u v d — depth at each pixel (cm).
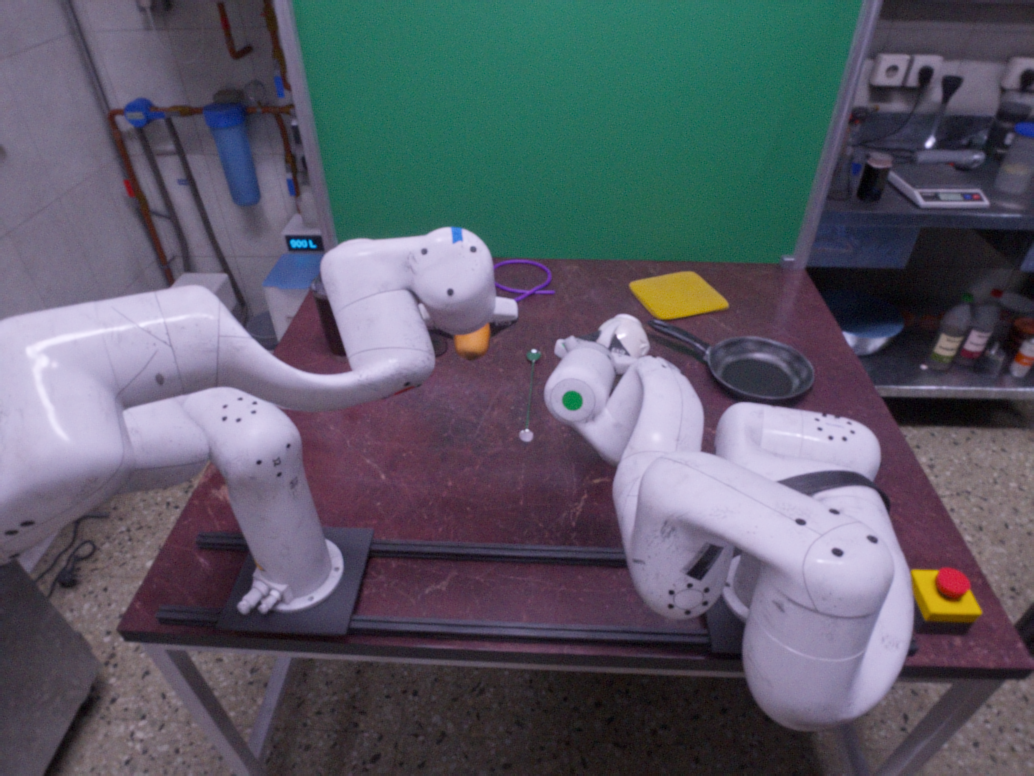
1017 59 193.7
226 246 250.9
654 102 146.6
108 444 44.2
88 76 211.1
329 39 141.7
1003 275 244.1
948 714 95.8
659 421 67.1
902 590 51.5
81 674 145.0
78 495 44.2
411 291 58.5
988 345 228.9
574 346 86.6
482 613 91.5
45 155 193.6
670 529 50.6
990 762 144.9
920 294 251.0
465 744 150.2
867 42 133.6
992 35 193.5
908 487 109.0
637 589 55.9
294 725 153.7
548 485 110.3
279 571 85.3
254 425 72.0
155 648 94.4
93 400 44.8
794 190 157.5
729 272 166.5
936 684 159.5
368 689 160.6
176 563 98.4
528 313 152.1
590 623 90.2
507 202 163.6
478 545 98.2
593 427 78.2
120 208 230.3
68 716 140.8
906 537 100.9
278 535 81.0
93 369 45.4
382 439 119.4
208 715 108.0
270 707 135.5
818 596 42.6
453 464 114.3
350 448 117.6
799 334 144.5
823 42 136.8
